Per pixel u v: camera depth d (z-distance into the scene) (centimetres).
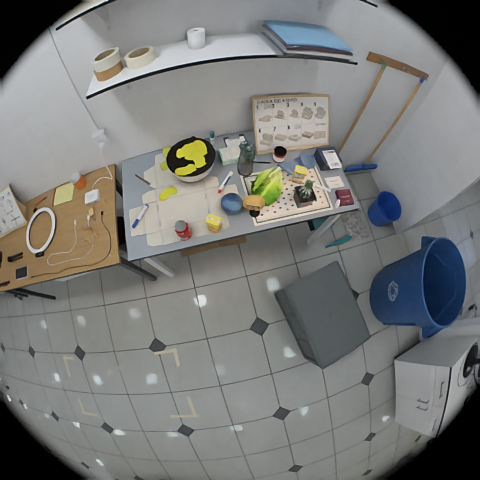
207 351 173.9
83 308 179.8
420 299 112.6
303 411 158.1
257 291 187.7
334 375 167.2
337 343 136.5
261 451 145.4
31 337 165.9
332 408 157.6
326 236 200.9
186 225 104.7
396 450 127.2
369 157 181.9
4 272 106.6
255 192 121.2
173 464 137.1
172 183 123.4
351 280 190.3
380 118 136.1
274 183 120.2
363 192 214.2
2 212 102.9
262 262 194.2
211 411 158.7
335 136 154.5
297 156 129.6
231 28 65.6
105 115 92.1
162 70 60.8
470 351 81.6
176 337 176.5
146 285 187.5
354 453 136.7
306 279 148.4
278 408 159.8
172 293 186.3
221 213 118.8
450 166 111.0
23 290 132.4
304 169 115.1
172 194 121.5
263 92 106.4
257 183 116.6
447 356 100.7
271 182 120.6
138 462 133.8
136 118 102.1
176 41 66.6
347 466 130.3
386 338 174.7
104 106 86.6
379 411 152.1
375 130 150.9
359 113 123.3
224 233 116.4
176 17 54.5
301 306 143.6
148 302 183.7
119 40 56.1
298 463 138.4
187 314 181.9
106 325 176.7
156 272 190.7
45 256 111.3
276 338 177.4
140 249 113.6
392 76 92.9
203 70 85.8
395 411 149.5
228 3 52.1
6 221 108.4
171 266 192.3
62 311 177.6
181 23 58.2
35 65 42.4
